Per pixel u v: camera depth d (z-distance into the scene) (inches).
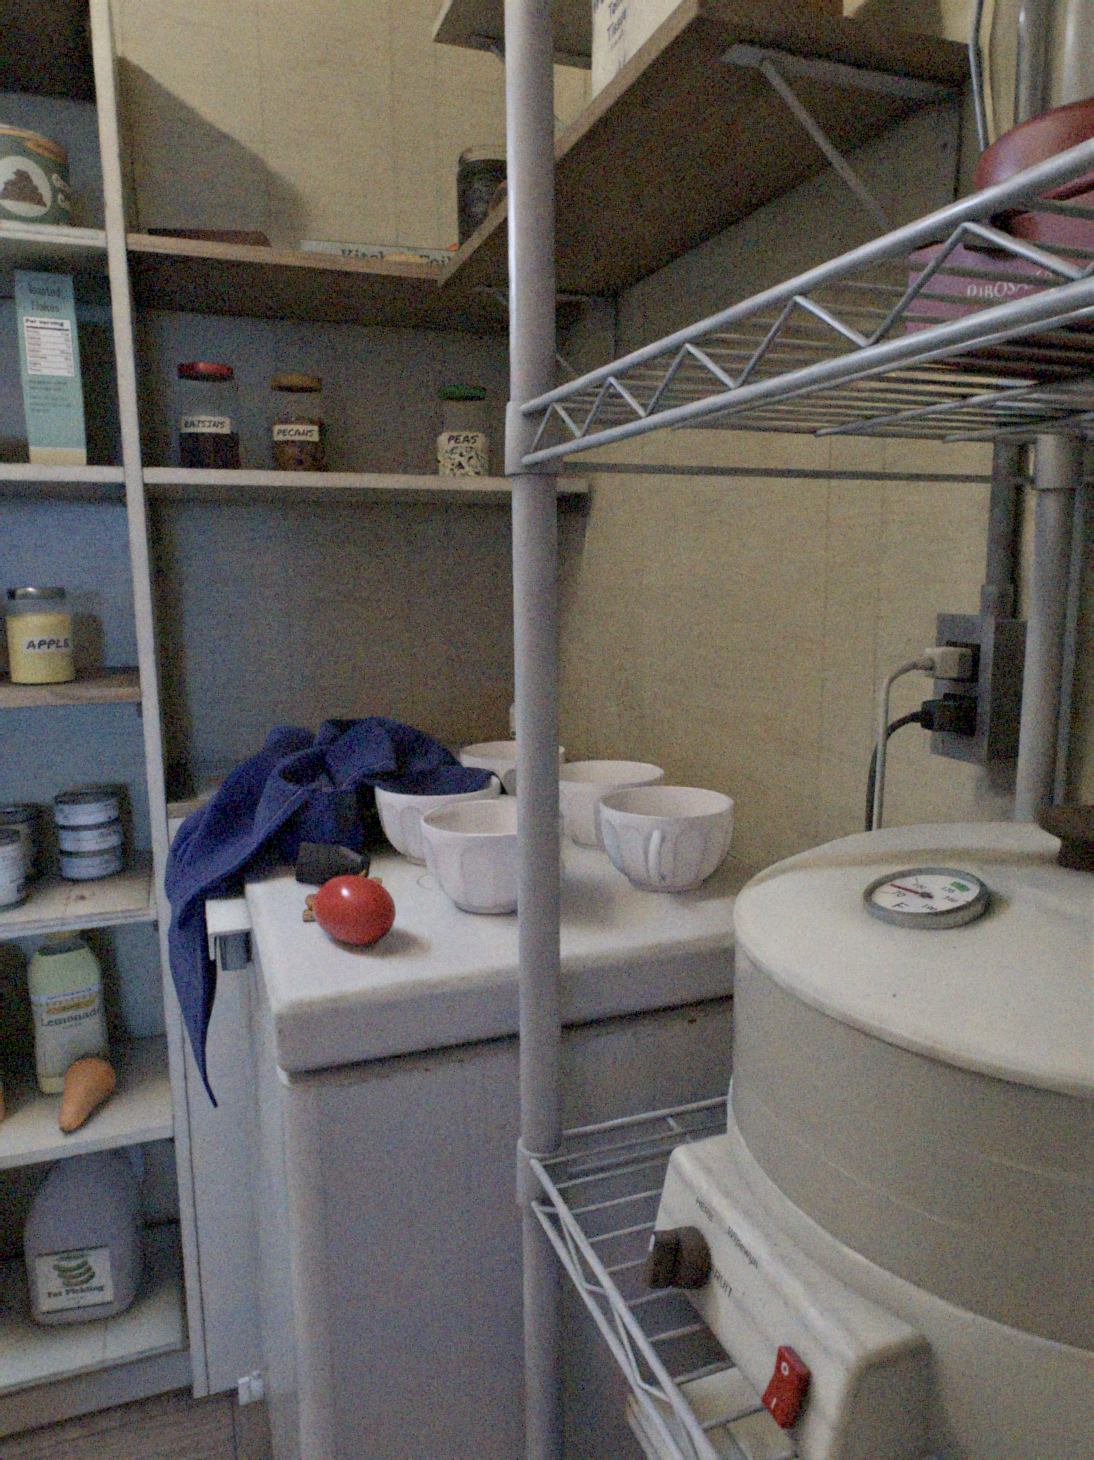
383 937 30.54
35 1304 58.00
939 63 29.39
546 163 20.54
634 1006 29.96
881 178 34.33
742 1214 17.69
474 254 46.96
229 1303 57.99
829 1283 15.98
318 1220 27.35
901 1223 15.08
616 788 38.20
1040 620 27.30
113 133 47.55
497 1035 28.59
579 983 29.12
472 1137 28.61
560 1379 25.11
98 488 53.47
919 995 15.09
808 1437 15.04
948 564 32.50
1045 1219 13.76
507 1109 28.88
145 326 60.14
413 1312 28.75
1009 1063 13.72
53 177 50.54
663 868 33.77
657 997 30.14
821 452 38.44
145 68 58.22
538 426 21.14
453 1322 29.26
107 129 47.44
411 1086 27.71
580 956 29.26
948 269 11.35
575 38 50.54
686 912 32.58
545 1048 23.47
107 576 61.37
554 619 22.12
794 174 37.53
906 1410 14.94
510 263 20.98
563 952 29.33
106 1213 58.35
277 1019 26.28
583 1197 30.23
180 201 59.84
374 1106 27.40
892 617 35.20
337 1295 27.83
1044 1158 13.65
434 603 68.83
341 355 64.34
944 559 32.65
